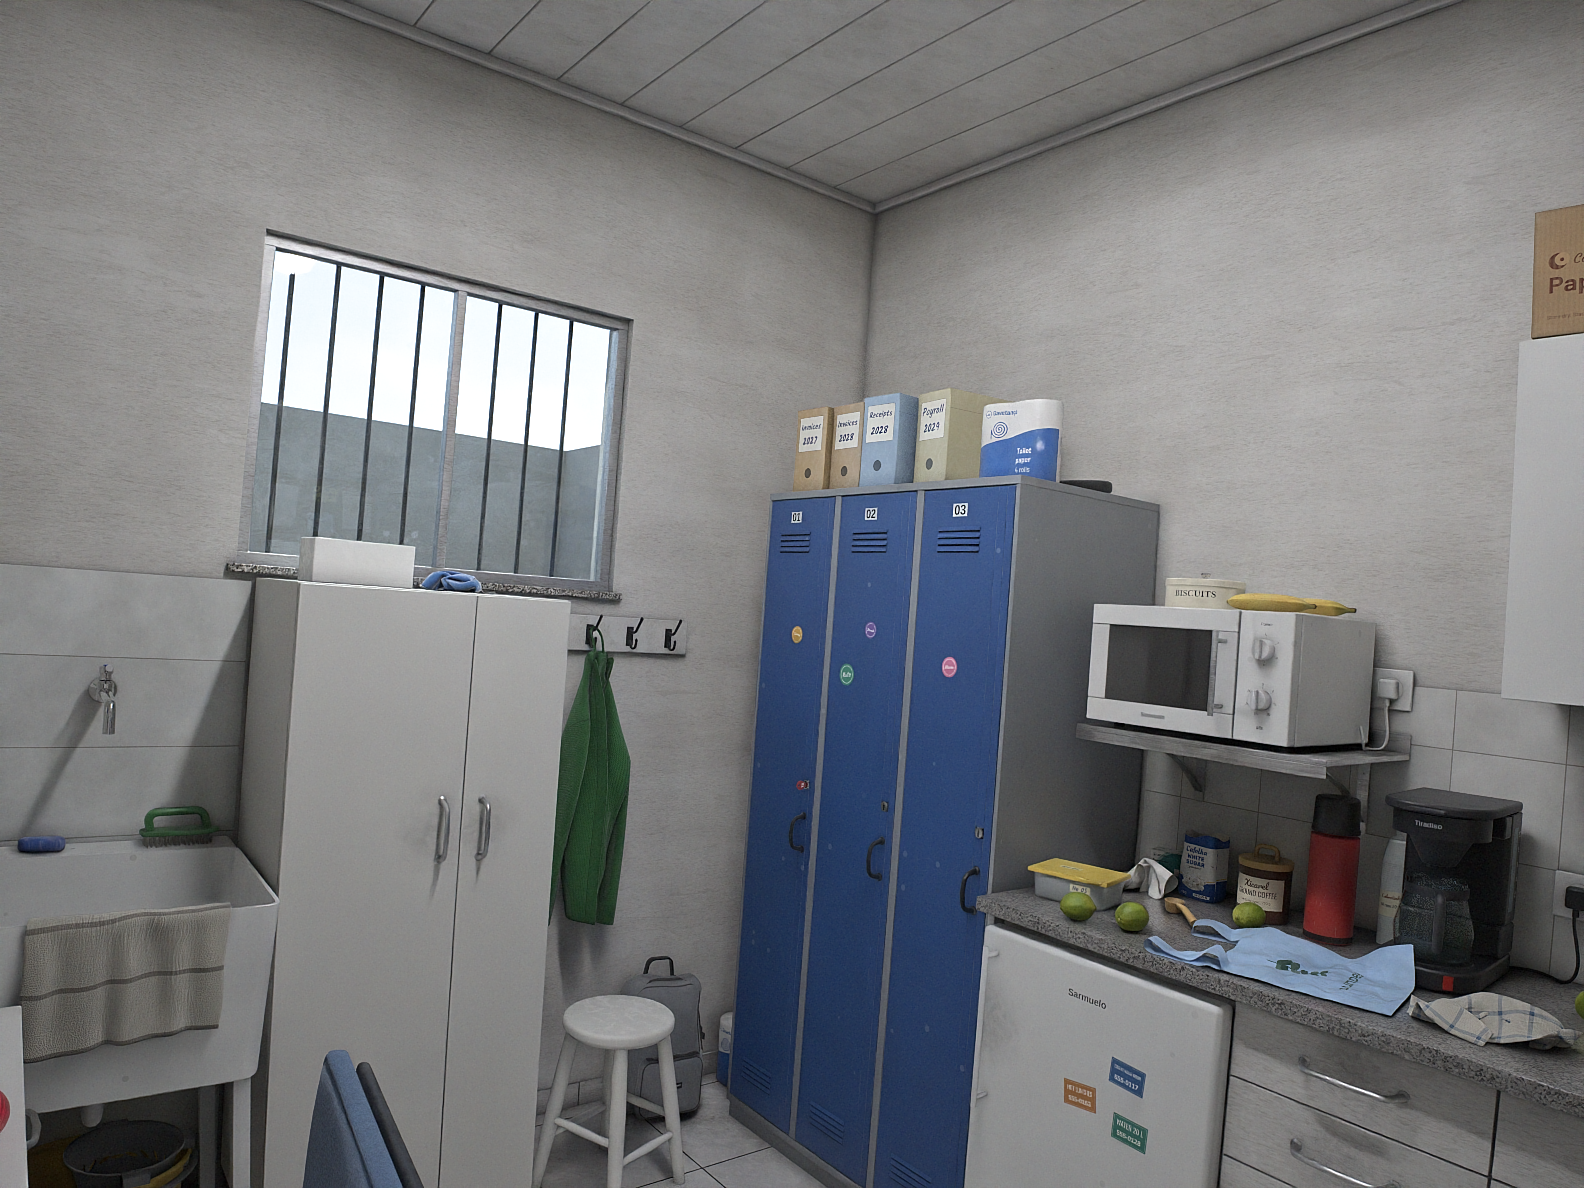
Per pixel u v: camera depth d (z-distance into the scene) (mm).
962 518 2421
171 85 2289
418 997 2236
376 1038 2182
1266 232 2439
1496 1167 1454
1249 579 2423
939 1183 2333
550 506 5838
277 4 2415
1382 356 2210
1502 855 1843
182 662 2344
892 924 2513
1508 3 2035
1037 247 2999
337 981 2131
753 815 2990
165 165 2290
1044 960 2078
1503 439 2012
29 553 2164
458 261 2710
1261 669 1986
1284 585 2355
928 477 2628
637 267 3030
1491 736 1989
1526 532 1715
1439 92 2138
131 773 2287
